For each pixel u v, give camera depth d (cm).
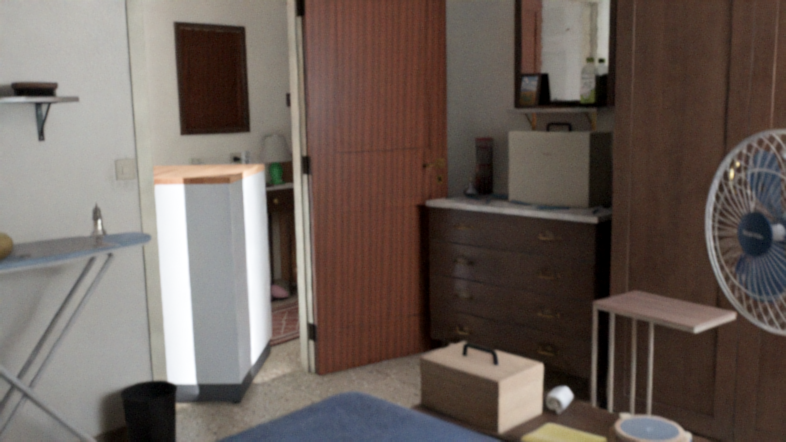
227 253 329.2
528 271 343.9
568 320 332.4
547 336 341.1
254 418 324.6
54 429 282.7
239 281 338.7
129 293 299.7
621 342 300.8
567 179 344.8
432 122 389.4
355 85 364.0
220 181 324.5
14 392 270.8
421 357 222.1
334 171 363.1
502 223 350.6
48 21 267.7
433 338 390.0
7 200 263.2
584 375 330.3
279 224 551.1
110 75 286.0
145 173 298.8
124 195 294.5
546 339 341.7
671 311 256.7
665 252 284.3
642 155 285.9
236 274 333.0
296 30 353.1
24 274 269.6
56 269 277.8
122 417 302.4
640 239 290.6
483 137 409.3
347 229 371.2
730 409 273.9
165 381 301.7
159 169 372.2
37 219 271.2
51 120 271.6
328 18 353.0
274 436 186.0
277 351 413.0
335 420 195.1
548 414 215.8
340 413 199.4
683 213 277.7
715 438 286.2
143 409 282.9
